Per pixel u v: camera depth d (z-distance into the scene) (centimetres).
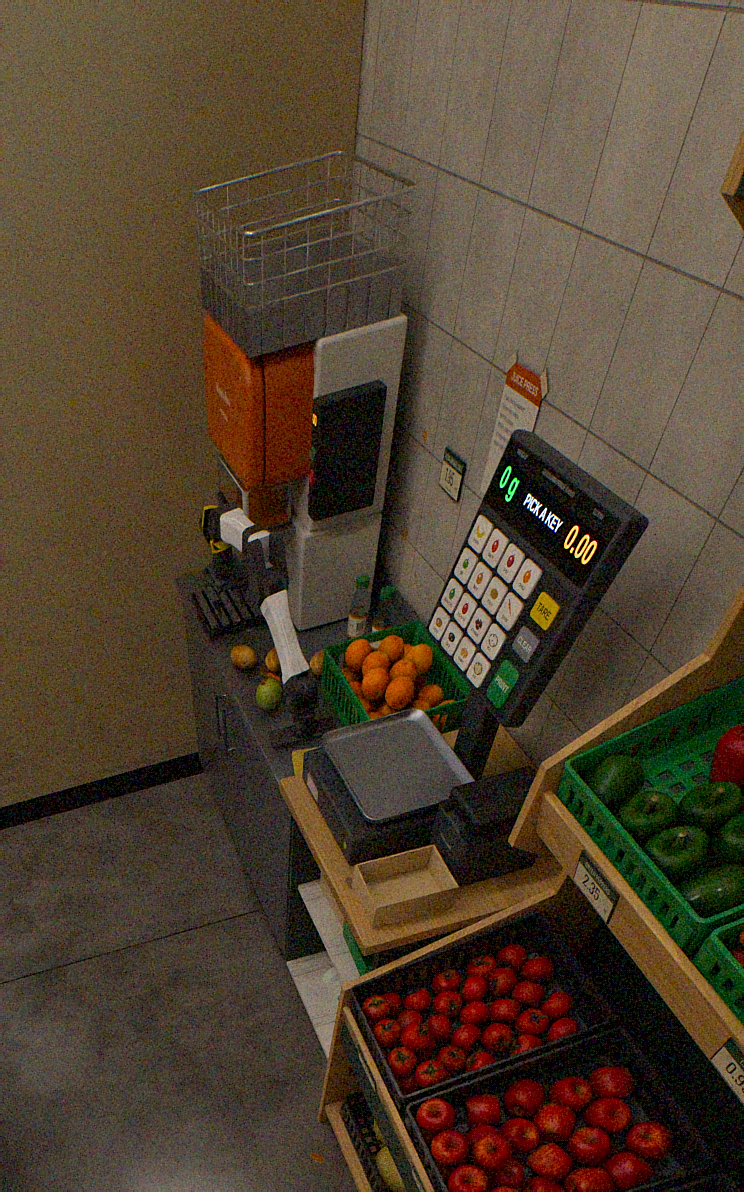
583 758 102.5
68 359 178.3
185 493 210.2
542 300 121.2
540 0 106.2
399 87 140.6
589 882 104.6
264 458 167.6
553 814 107.9
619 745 102.0
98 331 175.2
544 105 110.5
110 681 255.5
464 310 140.2
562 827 106.7
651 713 99.7
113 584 227.2
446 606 130.8
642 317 104.5
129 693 261.4
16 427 187.3
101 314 172.8
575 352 117.6
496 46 116.0
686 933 89.8
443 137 132.9
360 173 149.7
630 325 106.7
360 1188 190.4
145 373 184.3
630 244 103.1
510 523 114.6
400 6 134.3
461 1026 138.9
